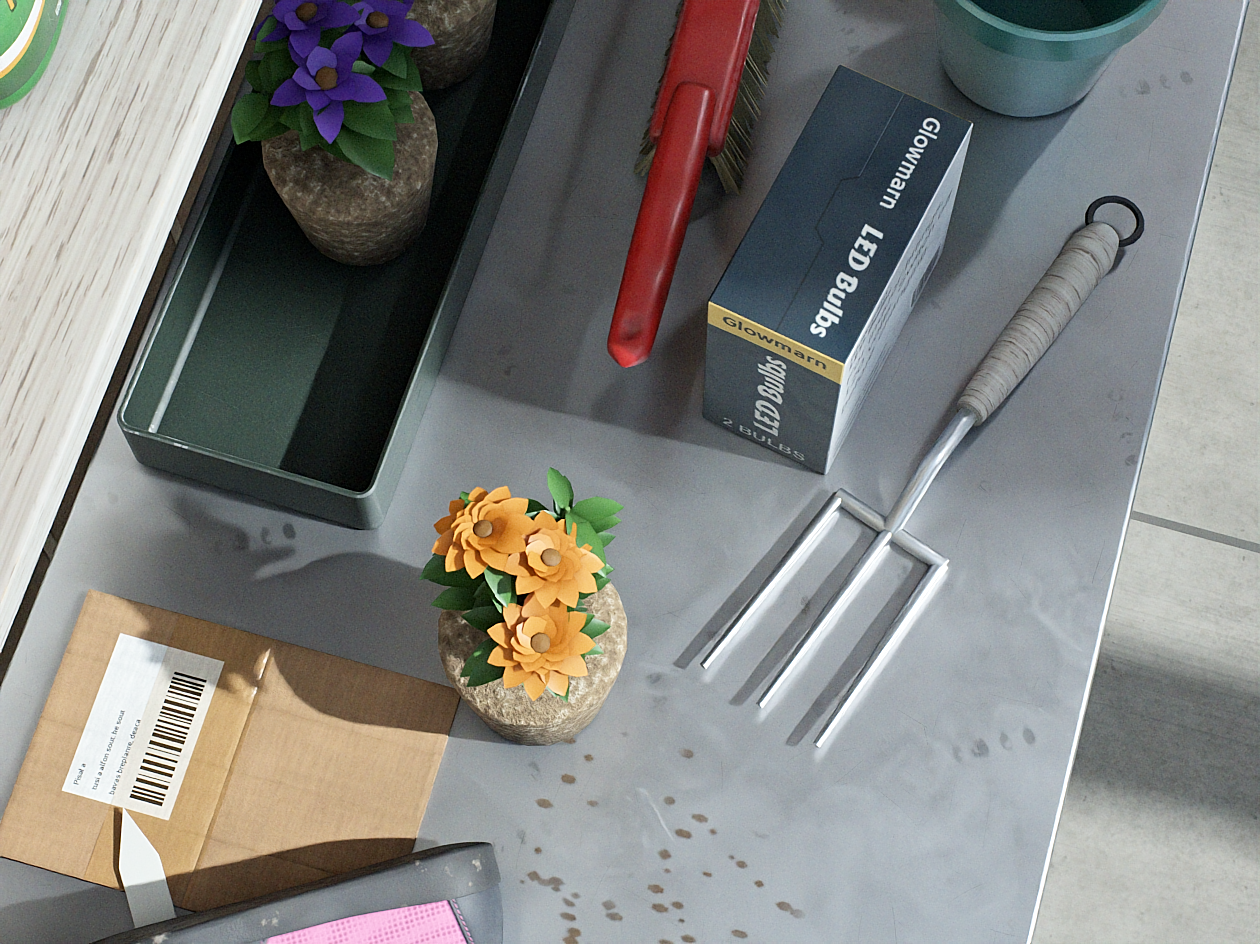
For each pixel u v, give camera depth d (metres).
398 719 1.105
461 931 1.032
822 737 1.094
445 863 1.030
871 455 1.155
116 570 1.136
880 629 1.123
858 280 1.049
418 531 1.142
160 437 1.111
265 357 1.172
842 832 1.089
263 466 1.106
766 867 1.083
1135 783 1.998
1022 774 1.098
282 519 1.145
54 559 1.138
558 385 1.169
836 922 1.074
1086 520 1.142
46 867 1.081
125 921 1.076
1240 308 2.153
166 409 1.162
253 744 1.101
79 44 0.848
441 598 1.018
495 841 1.088
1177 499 2.088
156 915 1.071
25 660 1.120
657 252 1.113
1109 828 1.984
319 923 1.014
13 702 1.113
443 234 1.195
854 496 1.140
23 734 1.108
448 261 1.190
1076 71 1.164
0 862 1.086
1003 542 1.138
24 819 1.089
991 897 1.078
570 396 1.167
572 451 1.156
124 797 1.092
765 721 1.108
